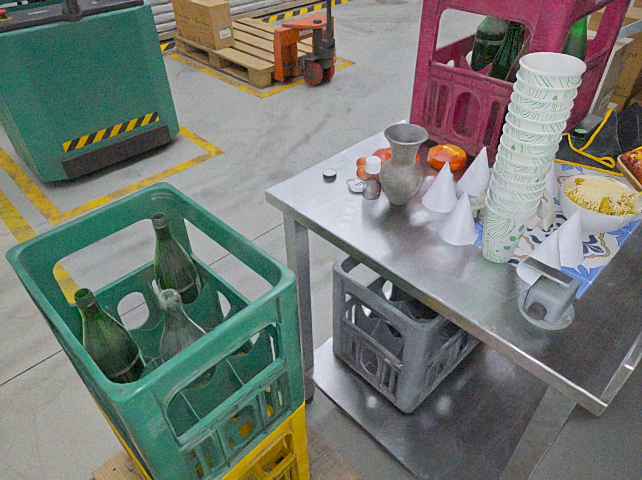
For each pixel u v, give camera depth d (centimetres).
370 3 534.3
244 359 88.7
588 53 113.9
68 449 136.6
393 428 121.5
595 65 107.4
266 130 292.5
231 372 85.2
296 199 95.0
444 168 88.2
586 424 140.7
